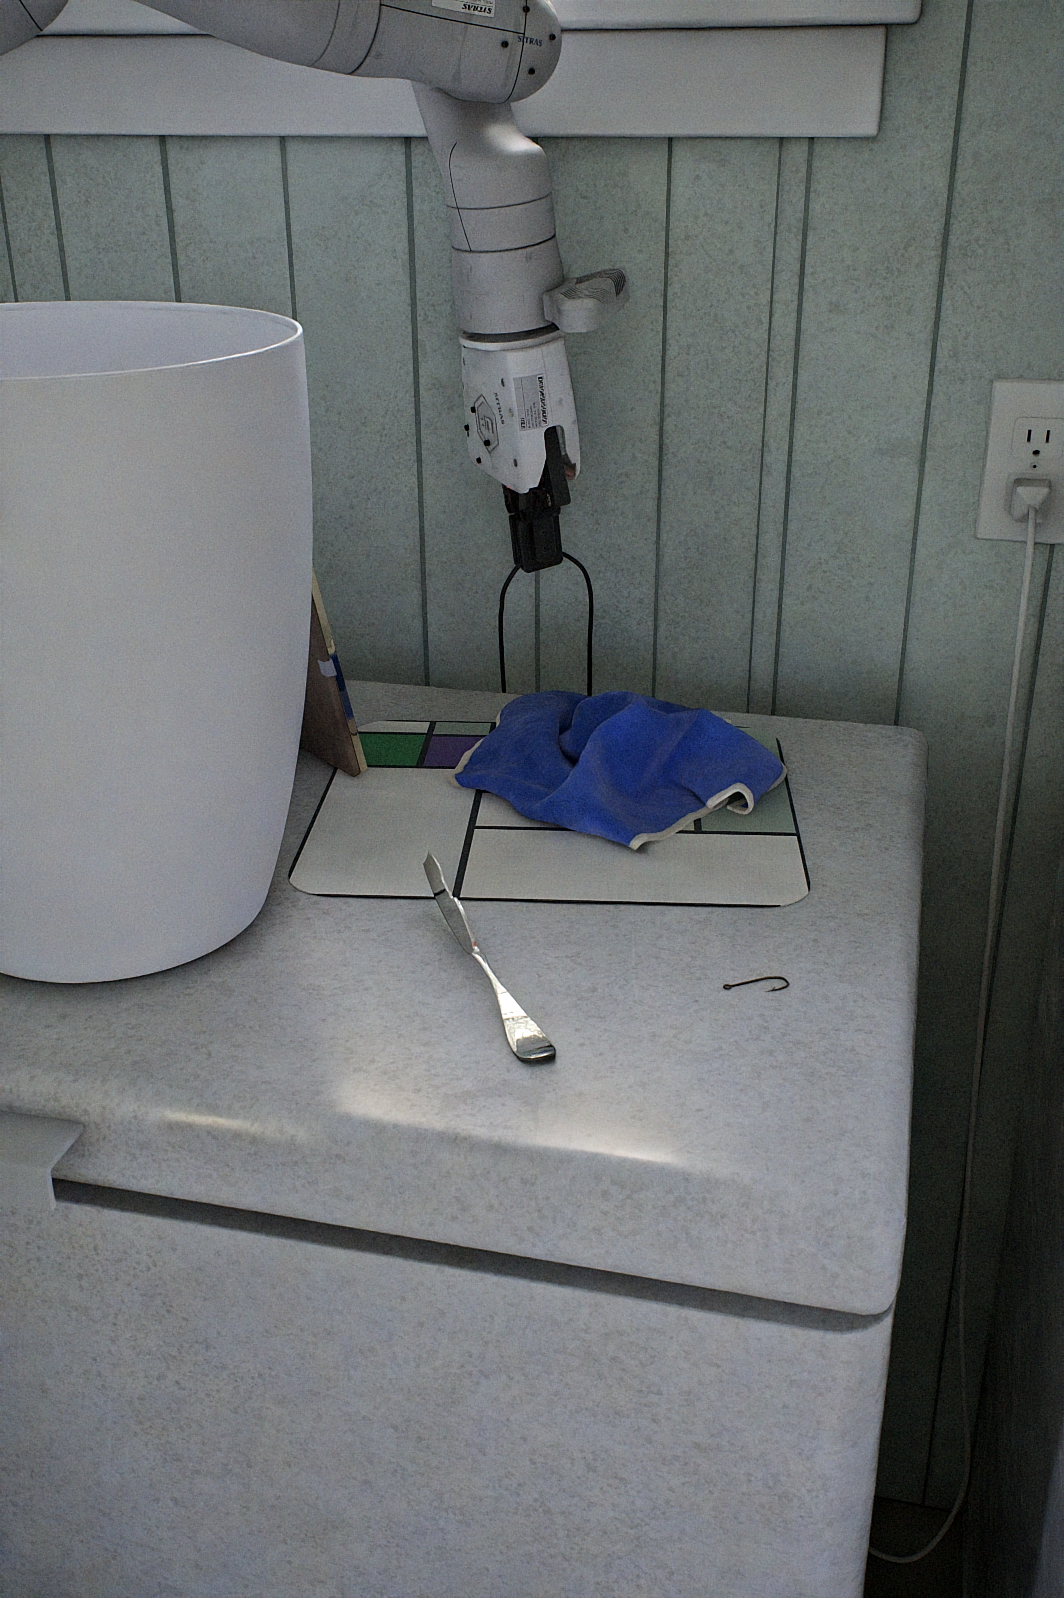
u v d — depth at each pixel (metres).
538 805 0.948
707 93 1.048
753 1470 0.709
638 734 0.978
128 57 1.133
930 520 1.139
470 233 1.002
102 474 0.653
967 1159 1.279
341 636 1.296
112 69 1.139
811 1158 0.663
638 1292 0.689
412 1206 0.690
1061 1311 0.939
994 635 1.162
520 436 1.046
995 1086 1.316
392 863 0.913
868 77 1.021
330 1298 0.731
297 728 0.809
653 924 0.848
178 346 0.853
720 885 0.885
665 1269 0.669
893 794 1.000
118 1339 0.778
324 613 0.968
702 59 1.040
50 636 0.675
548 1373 0.716
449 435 1.204
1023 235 1.048
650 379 1.148
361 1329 0.734
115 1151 0.721
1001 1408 1.220
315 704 1.020
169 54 1.125
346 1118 0.692
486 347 1.036
